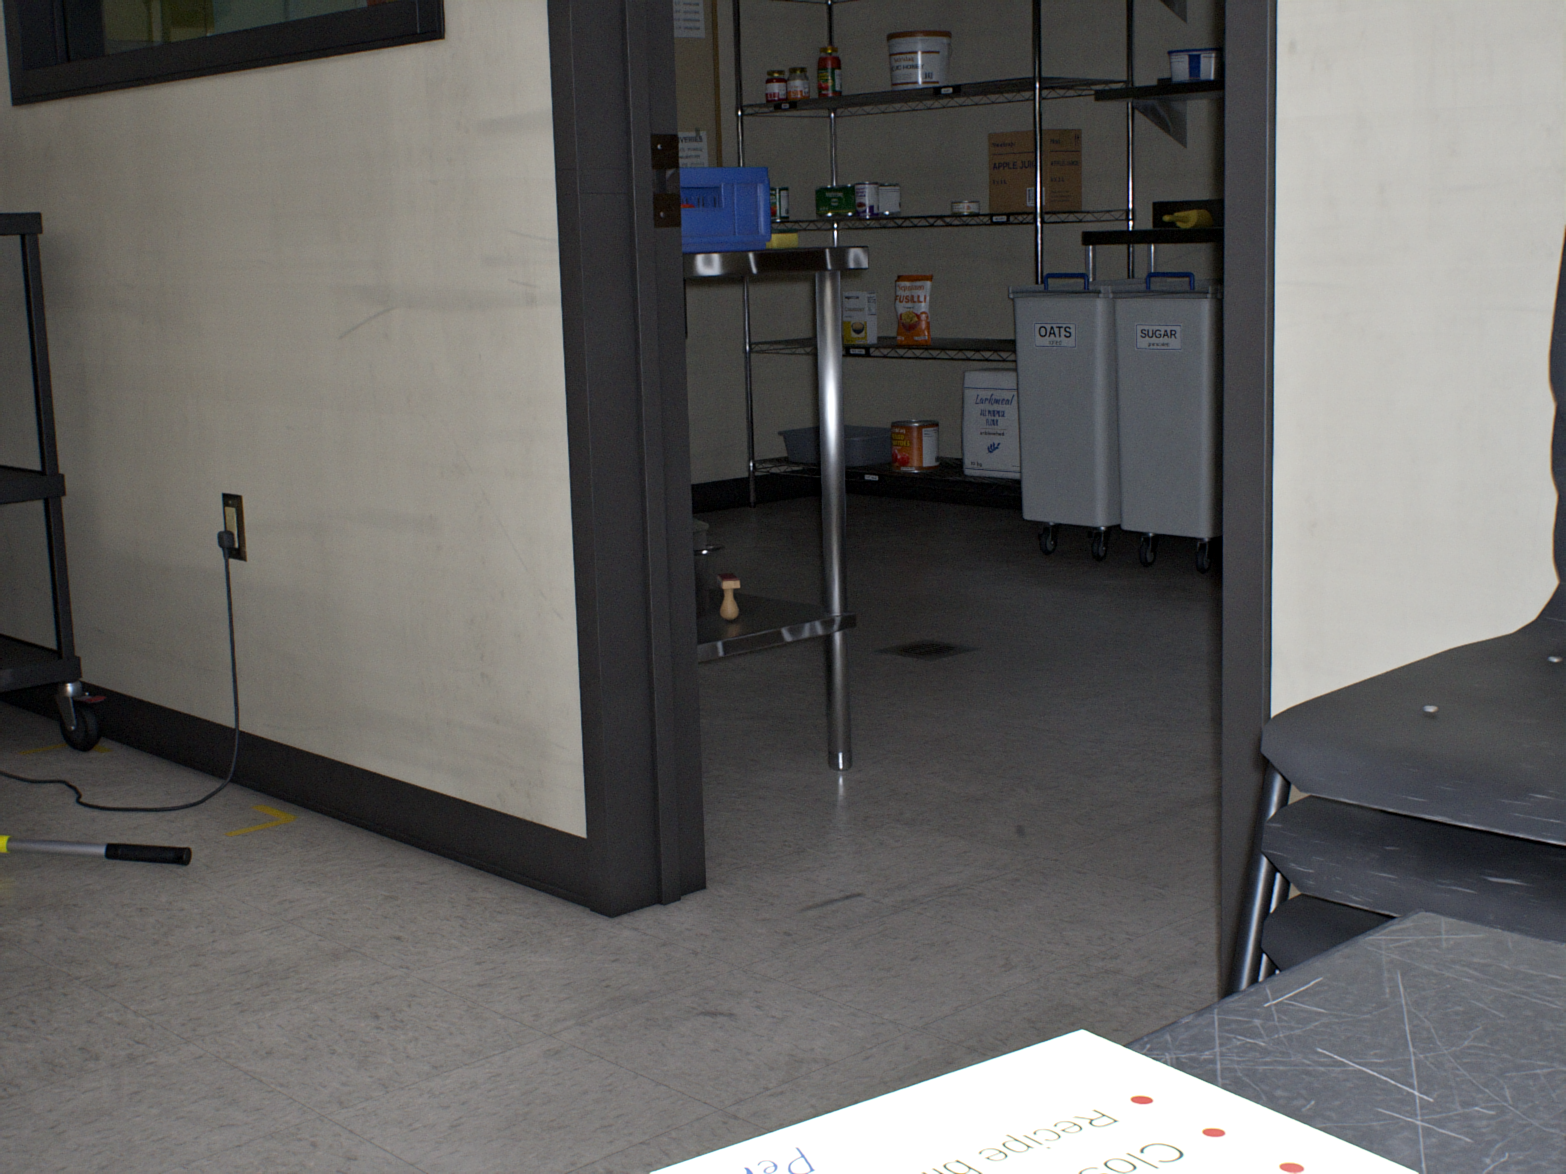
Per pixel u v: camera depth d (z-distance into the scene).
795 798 3.412
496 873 3.043
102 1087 2.321
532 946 2.739
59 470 3.990
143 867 3.143
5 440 4.159
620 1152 2.116
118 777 3.685
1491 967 0.507
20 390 4.073
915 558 5.837
